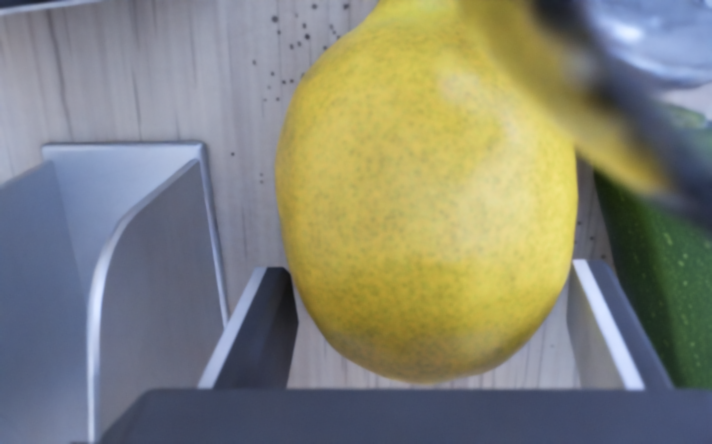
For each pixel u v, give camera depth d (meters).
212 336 0.223
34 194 0.211
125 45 0.207
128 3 0.202
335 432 0.102
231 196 0.220
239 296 0.234
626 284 0.185
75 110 0.217
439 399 0.106
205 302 0.217
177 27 0.202
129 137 0.218
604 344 0.135
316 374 0.241
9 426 0.200
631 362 0.126
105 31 0.206
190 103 0.210
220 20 0.199
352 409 0.106
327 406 0.107
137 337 0.172
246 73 0.204
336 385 0.242
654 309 0.177
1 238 0.196
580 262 0.163
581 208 0.203
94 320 0.153
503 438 0.099
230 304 0.236
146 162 0.215
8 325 0.199
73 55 0.211
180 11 0.200
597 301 0.146
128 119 0.216
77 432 0.235
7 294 0.198
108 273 0.158
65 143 0.219
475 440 0.099
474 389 0.107
